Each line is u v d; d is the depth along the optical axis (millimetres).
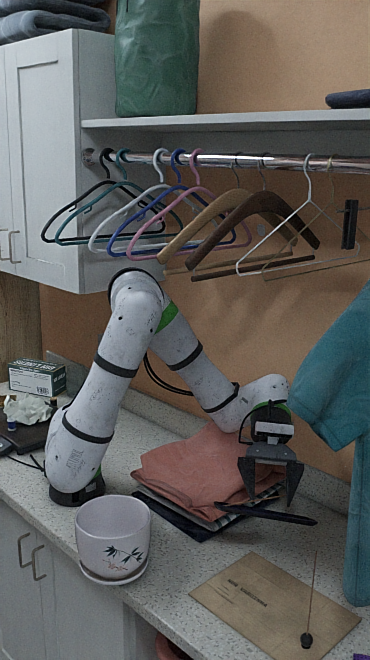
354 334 814
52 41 1531
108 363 1283
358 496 902
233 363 1741
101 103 1574
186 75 1461
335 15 1306
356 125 1147
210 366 1541
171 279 1865
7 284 2348
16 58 1669
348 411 865
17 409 1961
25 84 1674
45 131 1645
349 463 1513
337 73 1331
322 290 1473
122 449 1854
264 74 1472
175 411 1945
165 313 1453
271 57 1448
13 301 2384
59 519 1488
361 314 813
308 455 1605
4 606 1890
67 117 1545
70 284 1684
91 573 1287
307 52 1375
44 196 1710
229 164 1220
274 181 1514
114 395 1310
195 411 1903
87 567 1249
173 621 1166
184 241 1151
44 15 1631
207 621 1168
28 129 1705
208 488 1497
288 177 1481
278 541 1423
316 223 1449
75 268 1651
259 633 1134
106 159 1502
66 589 1537
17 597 1794
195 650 1105
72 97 1514
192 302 1817
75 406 1325
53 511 1521
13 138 1759
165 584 1269
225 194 1205
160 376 1996
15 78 1691
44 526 1465
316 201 1437
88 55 1513
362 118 987
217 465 1605
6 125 1774
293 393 827
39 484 1644
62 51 1508
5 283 2341
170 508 1530
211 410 1558
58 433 1345
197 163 1283
